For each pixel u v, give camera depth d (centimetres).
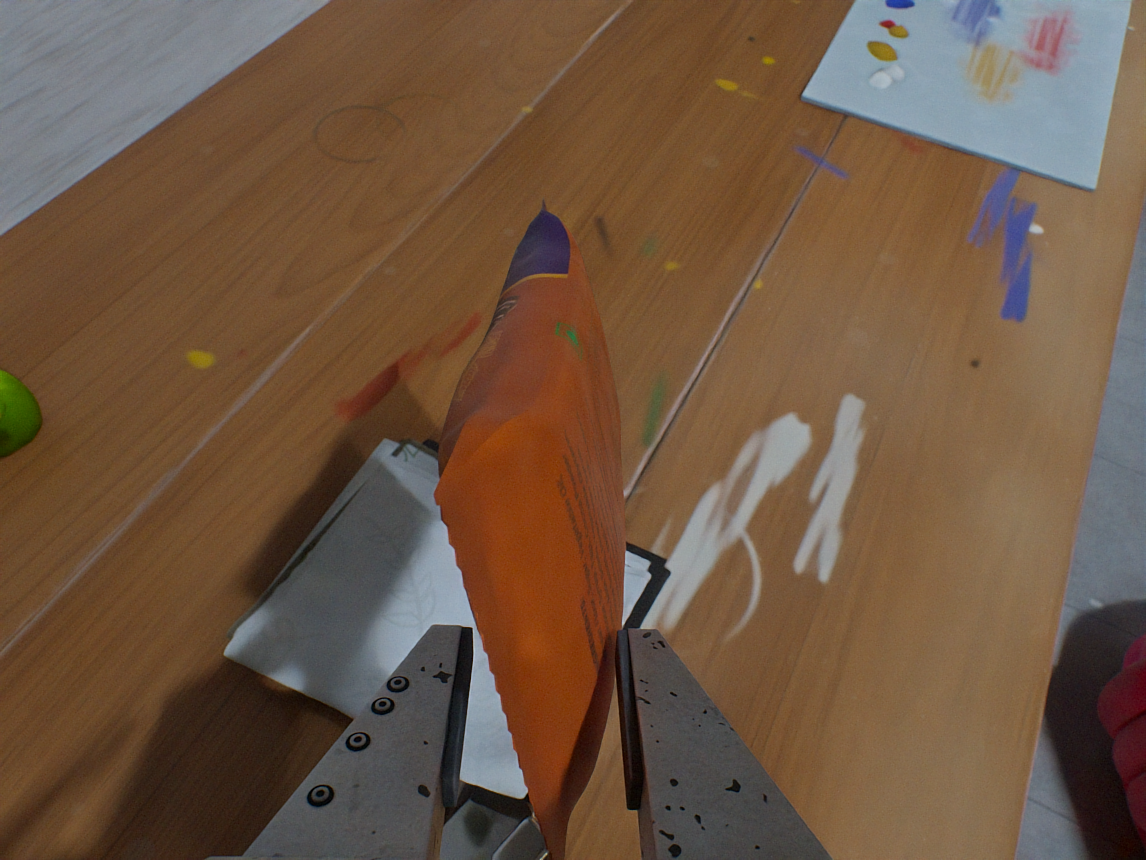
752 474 50.2
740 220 63.1
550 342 17.0
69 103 58.6
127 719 40.2
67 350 52.4
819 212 64.1
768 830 11.7
